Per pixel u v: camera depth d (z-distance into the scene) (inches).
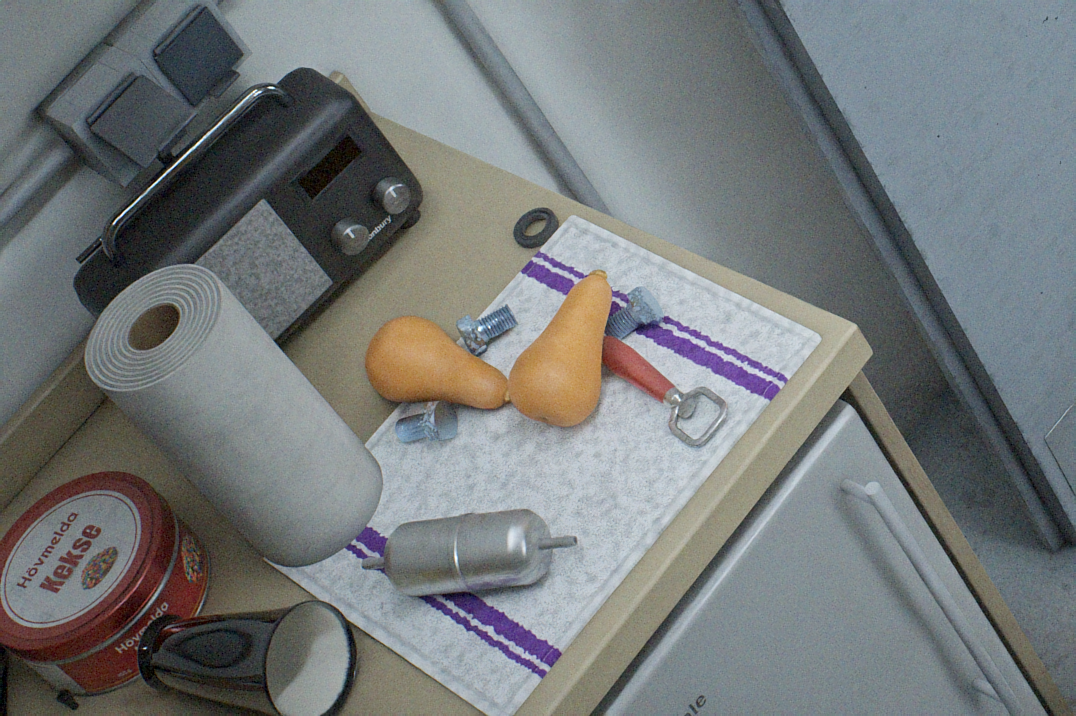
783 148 107.68
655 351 78.12
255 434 73.61
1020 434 105.51
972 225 98.80
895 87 93.15
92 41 82.14
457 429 78.94
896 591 81.40
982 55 96.00
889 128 93.63
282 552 77.01
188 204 80.64
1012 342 102.97
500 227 84.26
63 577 76.94
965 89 95.94
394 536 74.02
